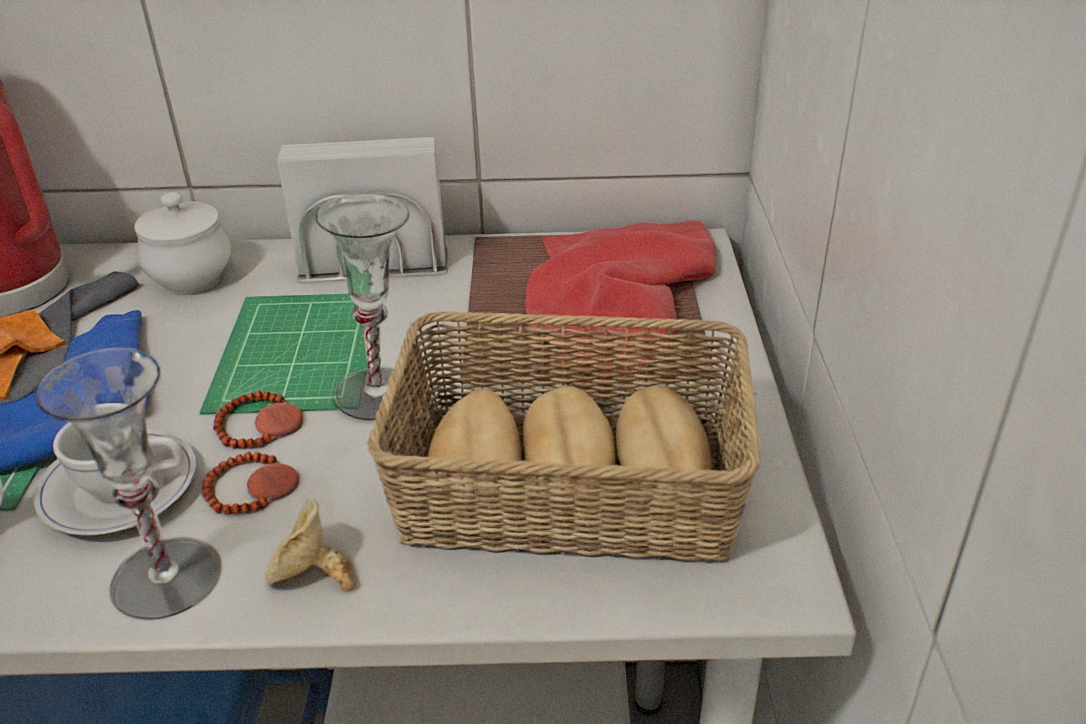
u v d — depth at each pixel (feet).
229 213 3.523
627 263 3.068
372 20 3.137
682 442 2.341
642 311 2.944
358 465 2.570
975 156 1.639
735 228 3.581
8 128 2.798
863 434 2.257
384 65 3.221
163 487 2.490
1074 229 1.335
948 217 1.754
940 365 1.805
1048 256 1.408
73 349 2.964
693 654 2.149
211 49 3.183
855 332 2.299
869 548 2.240
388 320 3.109
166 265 3.133
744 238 3.566
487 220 3.550
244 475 2.549
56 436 2.396
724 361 2.544
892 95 2.021
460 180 3.465
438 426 2.447
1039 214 1.431
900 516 2.029
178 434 2.686
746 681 2.425
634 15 3.134
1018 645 1.525
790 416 2.948
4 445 2.545
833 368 2.483
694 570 2.261
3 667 2.150
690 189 3.489
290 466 2.549
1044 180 1.414
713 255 3.263
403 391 2.409
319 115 3.316
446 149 3.393
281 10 3.115
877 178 2.123
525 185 3.472
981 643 1.657
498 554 2.313
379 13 3.125
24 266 3.129
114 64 3.209
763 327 3.287
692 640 2.122
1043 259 1.422
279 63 3.212
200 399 2.807
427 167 3.123
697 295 3.187
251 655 2.135
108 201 3.492
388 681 3.211
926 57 1.838
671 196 3.504
